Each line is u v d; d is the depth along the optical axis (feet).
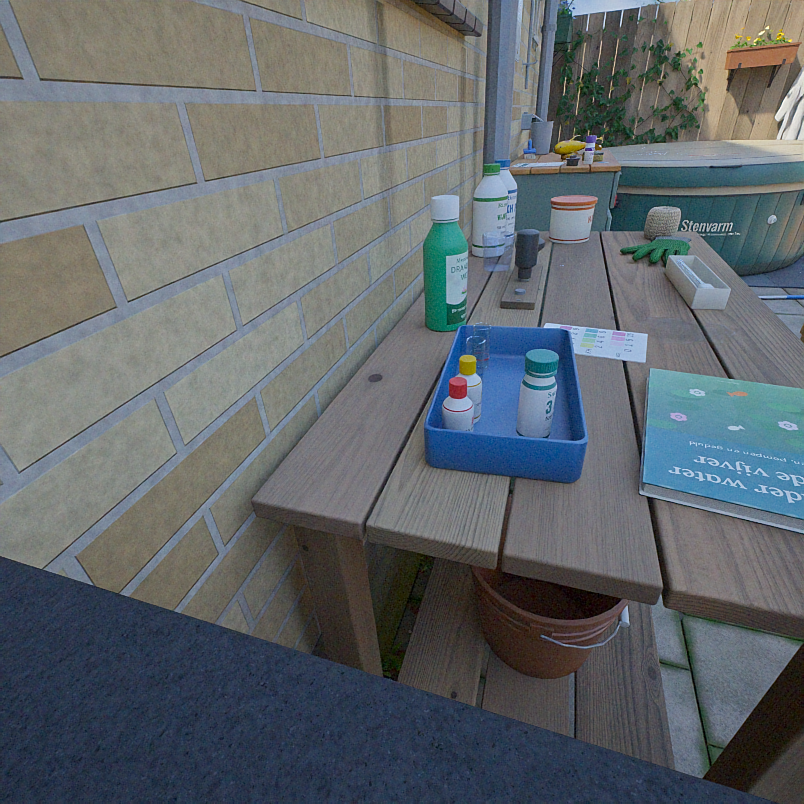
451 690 2.567
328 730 0.453
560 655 2.361
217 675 0.507
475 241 3.633
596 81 14.443
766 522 1.209
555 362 1.384
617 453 1.499
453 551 1.245
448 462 1.455
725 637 3.564
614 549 1.176
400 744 0.439
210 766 0.434
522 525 1.265
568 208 3.726
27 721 0.479
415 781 0.414
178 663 0.521
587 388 1.858
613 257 3.430
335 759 0.432
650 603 1.115
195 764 0.436
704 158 9.641
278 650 0.527
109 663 0.526
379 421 1.752
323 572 1.689
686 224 10.020
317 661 0.514
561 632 2.192
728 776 1.703
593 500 1.327
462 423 1.471
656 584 1.084
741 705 3.159
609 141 15.215
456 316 2.395
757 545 1.158
